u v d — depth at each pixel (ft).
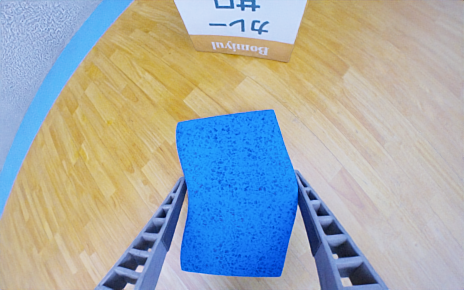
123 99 0.559
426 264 0.167
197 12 0.310
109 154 0.561
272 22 0.260
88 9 0.875
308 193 0.258
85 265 0.574
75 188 0.621
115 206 0.533
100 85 0.617
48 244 0.687
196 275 0.408
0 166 1.213
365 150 0.266
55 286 0.657
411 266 0.184
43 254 0.705
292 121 0.348
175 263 0.435
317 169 0.316
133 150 0.522
